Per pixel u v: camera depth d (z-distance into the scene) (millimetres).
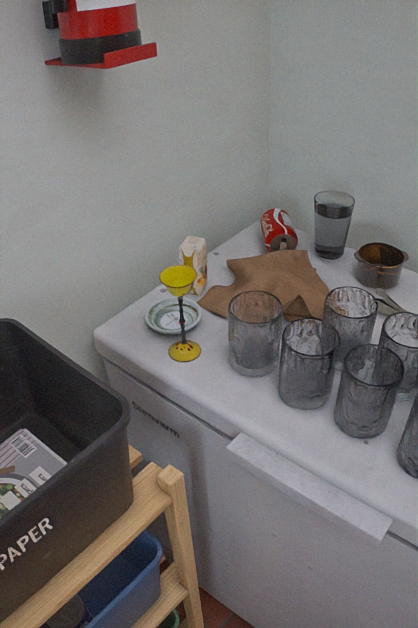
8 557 498
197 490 920
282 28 985
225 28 902
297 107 1068
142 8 739
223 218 1144
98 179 820
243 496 810
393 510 572
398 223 1050
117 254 925
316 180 1137
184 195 1007
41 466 732
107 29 572
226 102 993
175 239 1039
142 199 920
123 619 800
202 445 811
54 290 839
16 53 614
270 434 674
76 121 739
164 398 821
